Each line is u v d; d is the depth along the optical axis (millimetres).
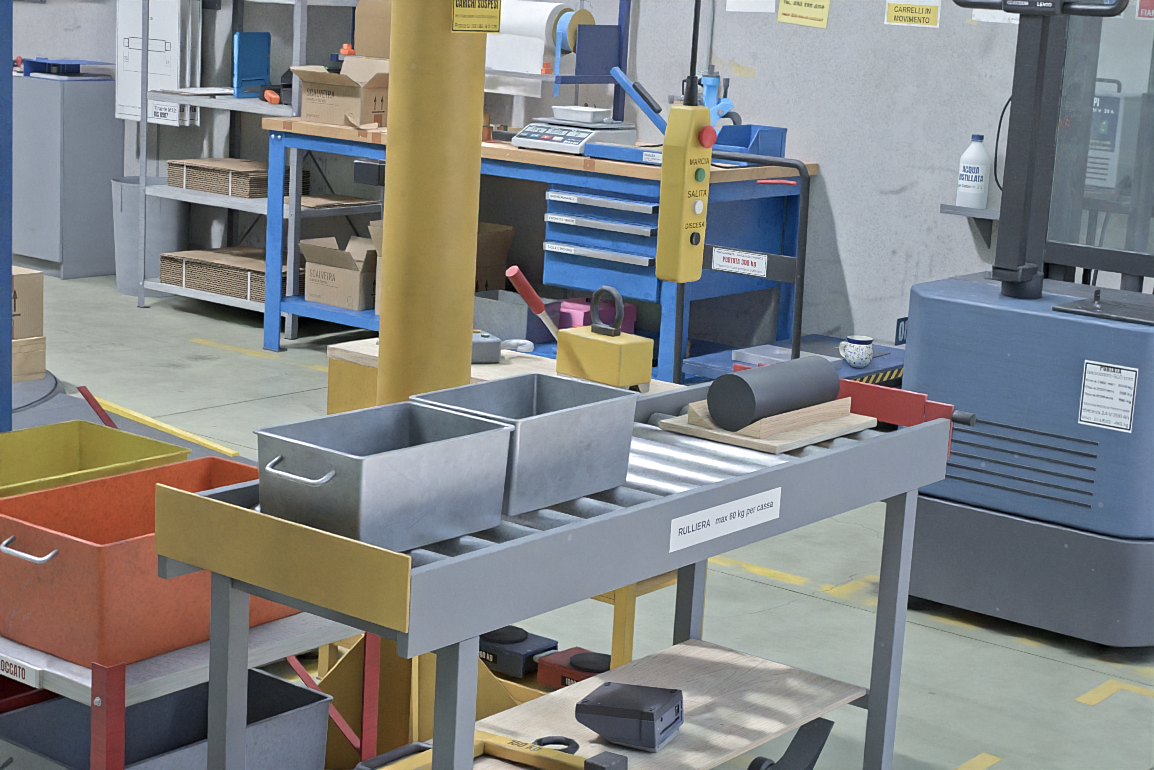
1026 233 4948
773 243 7345
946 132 6977
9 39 3663
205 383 7349
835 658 4749
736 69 7460
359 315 7755
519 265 8198
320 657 4405
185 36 9025
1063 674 4729
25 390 6732
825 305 7354
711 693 3611
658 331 7820
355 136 7572
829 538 5774
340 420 2877
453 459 2779
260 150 9017
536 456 2958
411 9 3543
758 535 3205
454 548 2821
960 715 4422
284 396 7210
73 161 9340
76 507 3339
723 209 7051
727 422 3518
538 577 2765
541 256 8124
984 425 4946
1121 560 4768
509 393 3203
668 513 2991
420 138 3577
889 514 3610
